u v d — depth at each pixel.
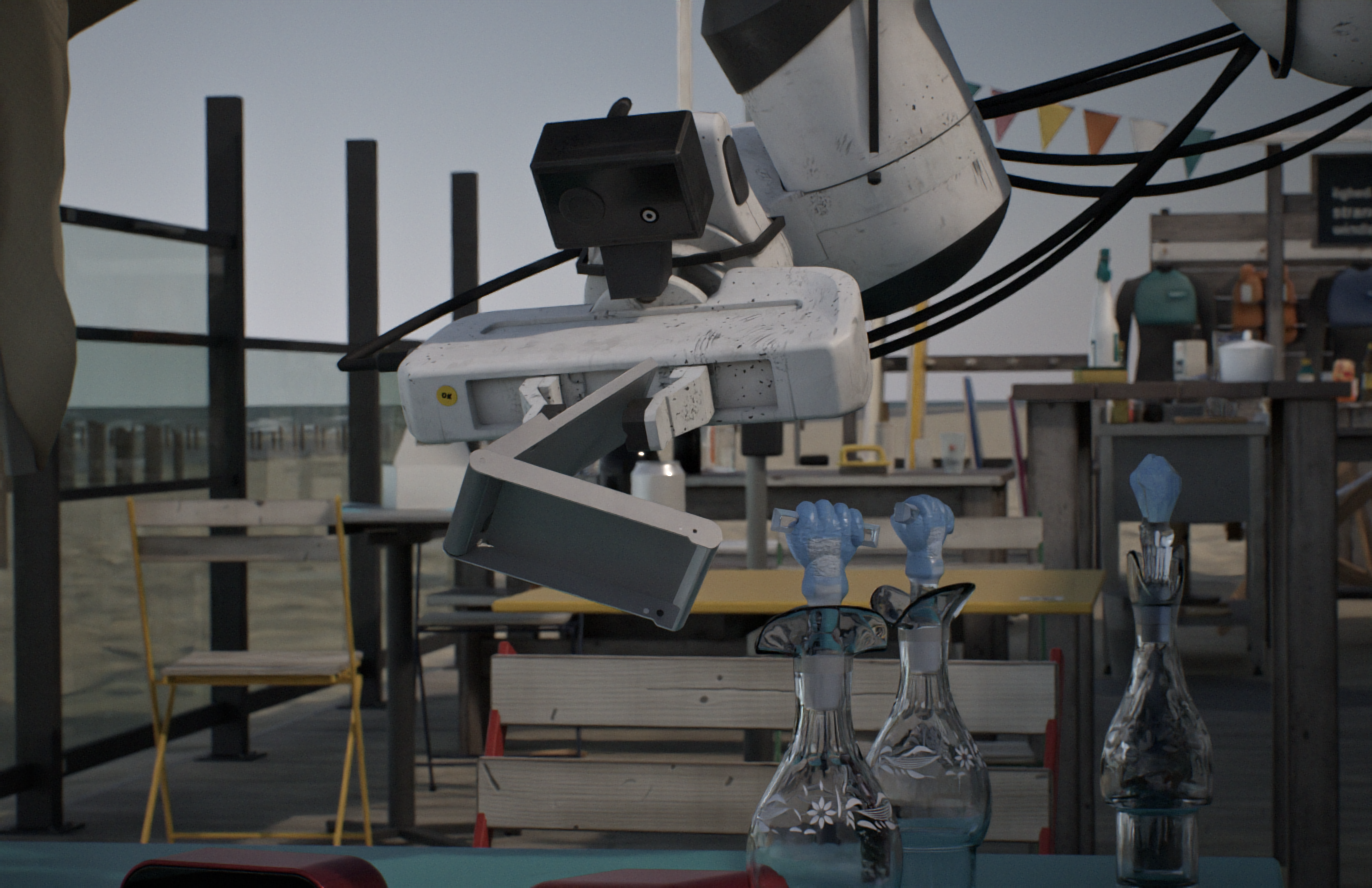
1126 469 11.367
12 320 2.257
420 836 6.983
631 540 1.285
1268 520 12.463
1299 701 5.738
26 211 2.252
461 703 8.832
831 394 1.323
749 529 7.652
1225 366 5.799
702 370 1.327
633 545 1.287
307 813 7.684
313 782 8.306
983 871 1.585
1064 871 1.582
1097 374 6.071
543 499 1.275
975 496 9.114
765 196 1.479
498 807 2.270
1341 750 8.880
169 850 1.682
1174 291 17.014
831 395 1.323
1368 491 13.036
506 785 2.268
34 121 2.245
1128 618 11.059
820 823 1.172
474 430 1.368
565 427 1.282
